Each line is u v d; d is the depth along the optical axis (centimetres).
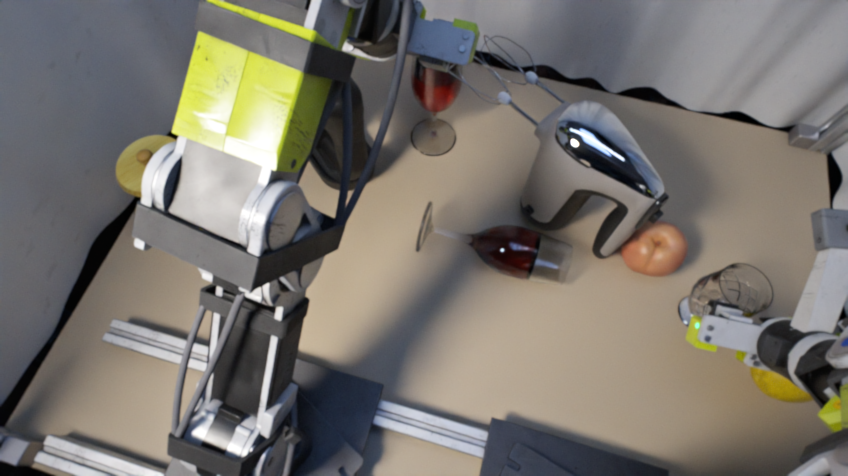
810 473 25.0
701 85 76.2
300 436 43.1
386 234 70.6
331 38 28.1
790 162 76.5
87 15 58.0
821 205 73.3
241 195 27.1
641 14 68.9
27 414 59.9
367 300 66.4
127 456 57.8
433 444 59.0
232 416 40.6
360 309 65.9
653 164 76.1
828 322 43.9
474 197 73.3
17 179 55.9
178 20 74.9
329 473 53.5
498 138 77.8
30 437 58.7
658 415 60.6
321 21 26.3
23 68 51.6
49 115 55.9
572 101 81.1
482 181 74.5
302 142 28.3
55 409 60.2
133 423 59.6
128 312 65.4
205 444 40.1
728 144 77.8
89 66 60.5
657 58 76.6
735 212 72.7
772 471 58.1
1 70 49.5
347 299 66.5
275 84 25.8
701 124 79.4
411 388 61.7
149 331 61.3
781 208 73.1
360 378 58.6
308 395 57.7
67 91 57.4
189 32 78.1
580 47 77.2
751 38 66.8
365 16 33.0
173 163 27.2
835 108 74.6
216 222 27.5
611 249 62.3
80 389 61.2
